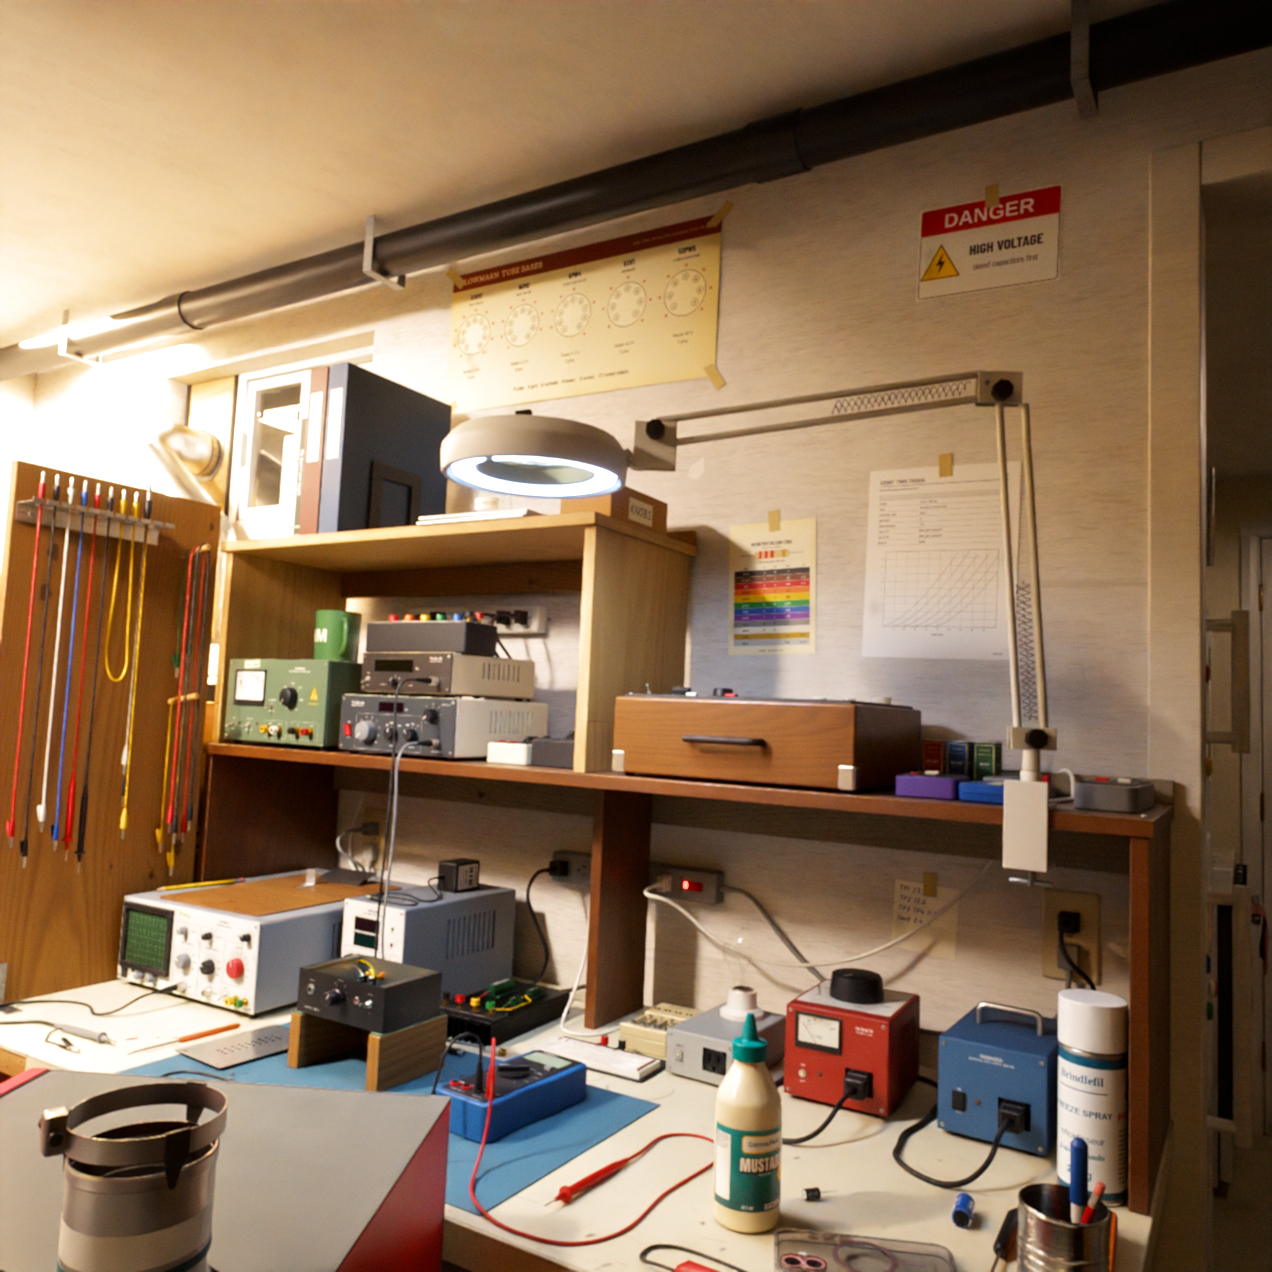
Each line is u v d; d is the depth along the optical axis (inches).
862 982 49.40
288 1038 53.42
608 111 58.59
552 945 68.07
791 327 63.02
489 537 60.41
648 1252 34.16
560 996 59.93
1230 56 46.39
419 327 80.05
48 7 51.76
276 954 58.01
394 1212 28.99
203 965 58.24
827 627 59.97
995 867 53.81
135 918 62.39
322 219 73.23
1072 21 47.91
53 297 89.97
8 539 58.40
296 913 59.96
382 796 77.47
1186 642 49.80
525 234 66.32
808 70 54.13
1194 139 52.02
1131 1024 39.11
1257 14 44.30
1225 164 50.85
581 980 66.63
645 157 61.17
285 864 74.72
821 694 59.78
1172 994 48.73
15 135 63.88
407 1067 48.42
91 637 62.43
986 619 55.19
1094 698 52.05
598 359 70.49
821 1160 41.94
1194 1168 47.61
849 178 61.90
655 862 64.19
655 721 51.96
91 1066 48.89
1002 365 56.04
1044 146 55.95
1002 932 53.33
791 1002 49.11
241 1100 34.43
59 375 107.48
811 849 59.22
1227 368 94.75
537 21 51.21
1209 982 66.03
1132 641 51.38
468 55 54.11
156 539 66.08
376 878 73.18
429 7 50.53
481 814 72.28
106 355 103.11
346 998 48.56
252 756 67.05
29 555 59.28
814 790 47.97
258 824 72.71
